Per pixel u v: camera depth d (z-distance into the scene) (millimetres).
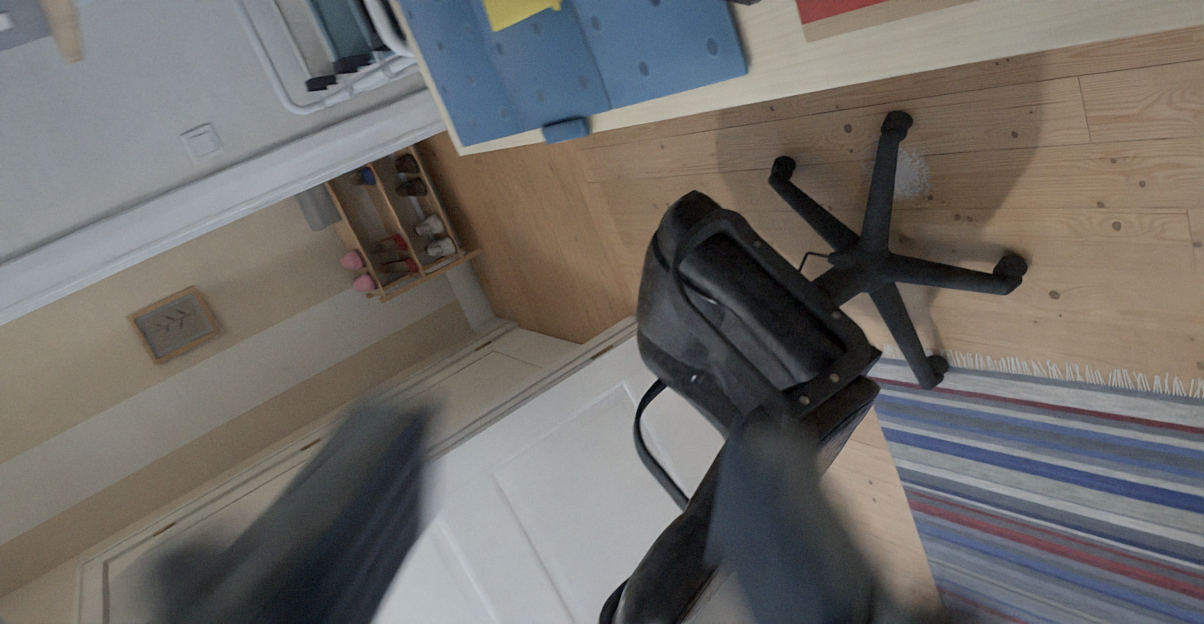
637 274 2898
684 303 1355
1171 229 1353
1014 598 2107
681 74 745
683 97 775
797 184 2022
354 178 3949
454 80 1152
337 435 117
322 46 2066
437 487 2529
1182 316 1407
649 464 1803
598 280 3177
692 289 1598
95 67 2051
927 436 2081
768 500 113
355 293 4054
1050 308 1617
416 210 4161
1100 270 1493
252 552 89
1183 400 1475
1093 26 454
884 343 2045
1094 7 449
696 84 735
